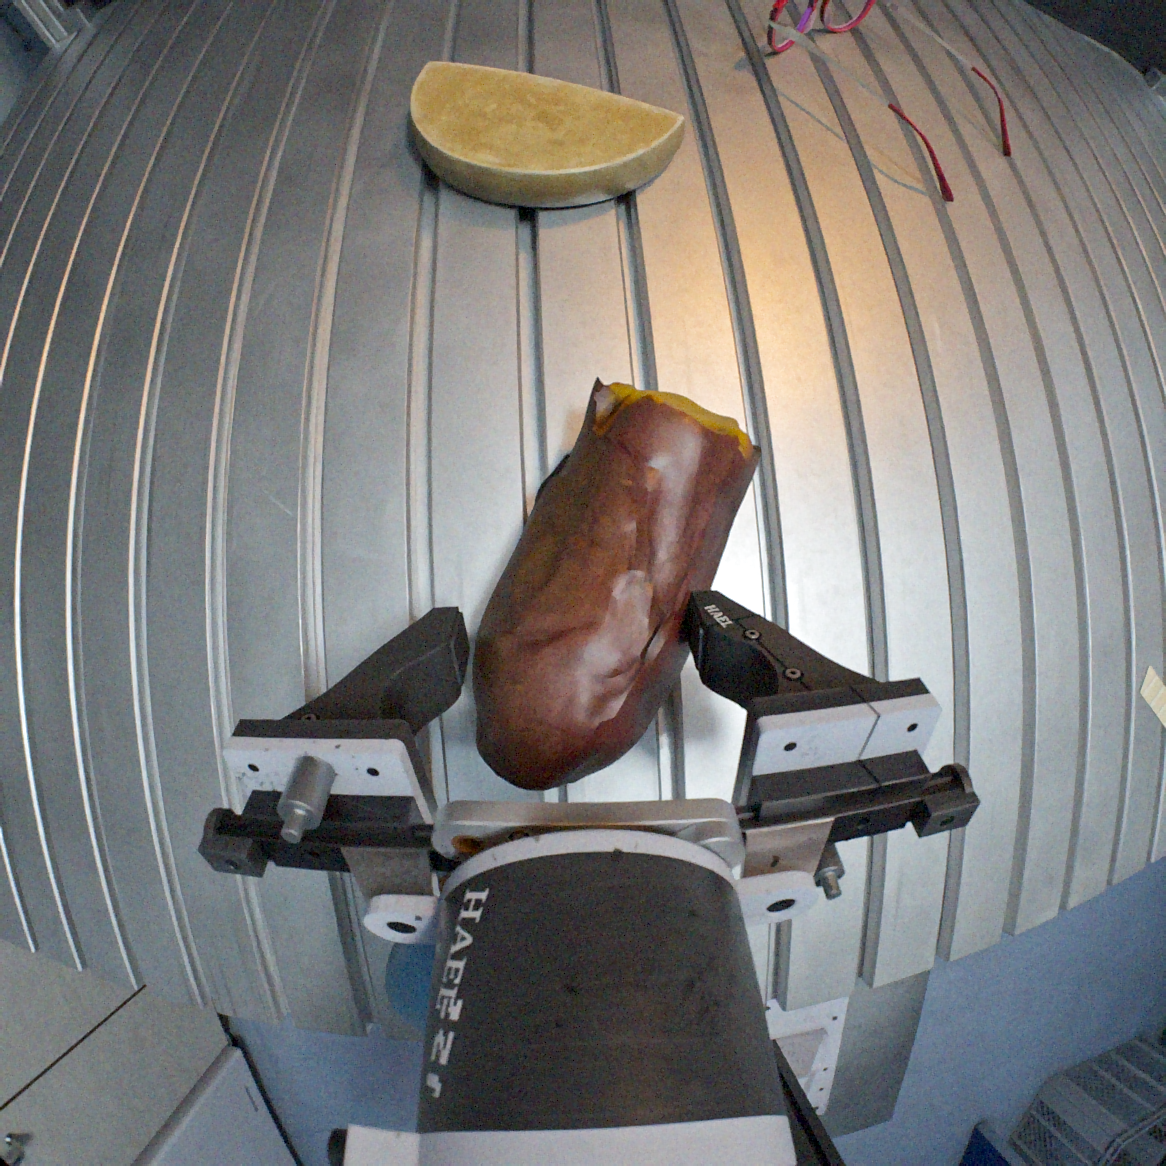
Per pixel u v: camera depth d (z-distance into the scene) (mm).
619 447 176
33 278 227
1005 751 228
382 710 136
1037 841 226
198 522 218
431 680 158
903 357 240
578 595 168
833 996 215
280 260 229
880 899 221
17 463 214
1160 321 261
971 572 234
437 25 246
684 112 247
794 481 232
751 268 239
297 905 207
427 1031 68
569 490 186
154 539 216
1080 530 241
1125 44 288
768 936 217
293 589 218
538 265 235
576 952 67
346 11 246
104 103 236
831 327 252
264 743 108
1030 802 228
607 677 164
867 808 109
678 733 224
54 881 198
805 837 105
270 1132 734
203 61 245
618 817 93
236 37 242
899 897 221
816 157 249
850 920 219
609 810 95
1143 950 969
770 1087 57
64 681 208
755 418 246
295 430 223
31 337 219
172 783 208
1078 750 238
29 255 222
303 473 223
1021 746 229
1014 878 230
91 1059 431
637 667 167
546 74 245
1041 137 268
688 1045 57
